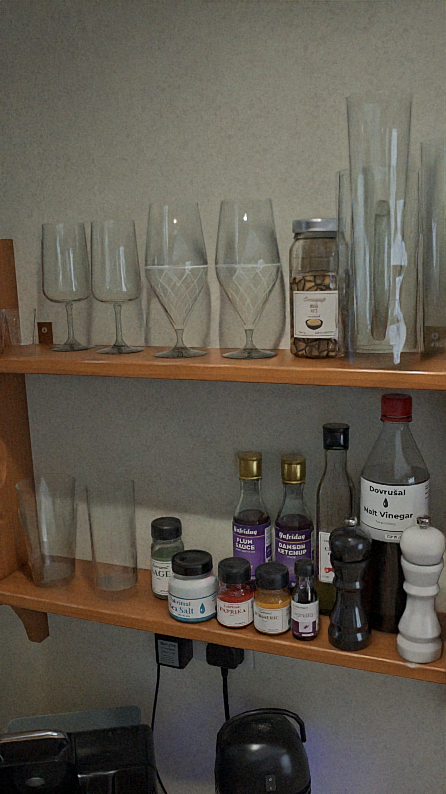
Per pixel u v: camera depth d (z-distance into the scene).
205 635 0.858
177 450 0.964
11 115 0.950
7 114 0.951
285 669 0.975
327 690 0.958
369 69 0.778
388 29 0.762
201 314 0.910
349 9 0.772
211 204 0.875
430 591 0.758
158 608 0.908
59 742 0.798
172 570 0.873
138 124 0.888
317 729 0.977
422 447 0.844
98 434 1.005
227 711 0.994
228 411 0.925
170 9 0.843
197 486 0.965
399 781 0.948
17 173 0.965
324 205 0.826
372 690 0.934
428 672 0.764
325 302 0.777
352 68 0.784
